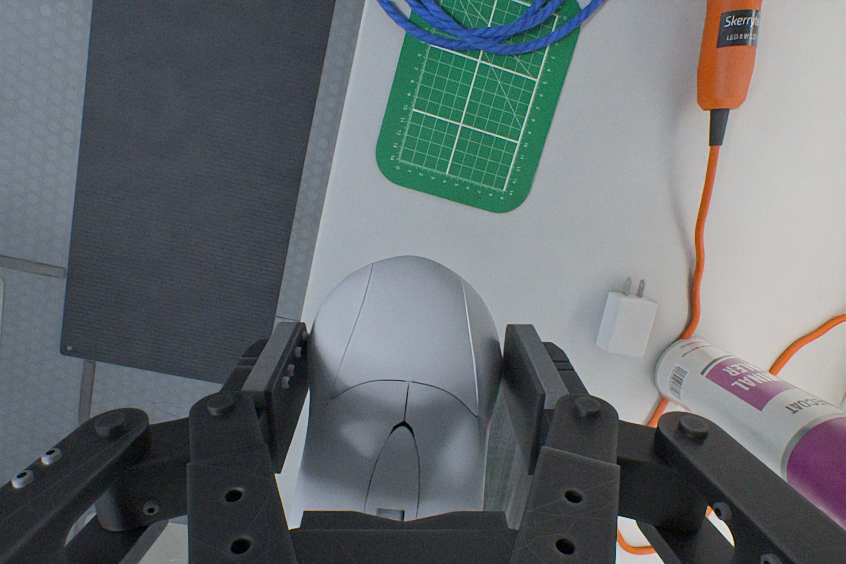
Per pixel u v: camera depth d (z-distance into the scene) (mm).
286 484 454
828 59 412
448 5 374
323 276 415
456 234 417
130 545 89
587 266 433
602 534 63
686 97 408
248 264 1257
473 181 406
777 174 430
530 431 110
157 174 1190
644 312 422
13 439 1307
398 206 407
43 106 1138
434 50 381
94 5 1100
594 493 70
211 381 1316
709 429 92
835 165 433
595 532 64
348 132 391
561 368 122
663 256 437
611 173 417
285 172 1214
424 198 408
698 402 396
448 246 418
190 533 63
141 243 1222
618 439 96
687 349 435
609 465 76
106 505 89
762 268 449
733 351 465
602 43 393
